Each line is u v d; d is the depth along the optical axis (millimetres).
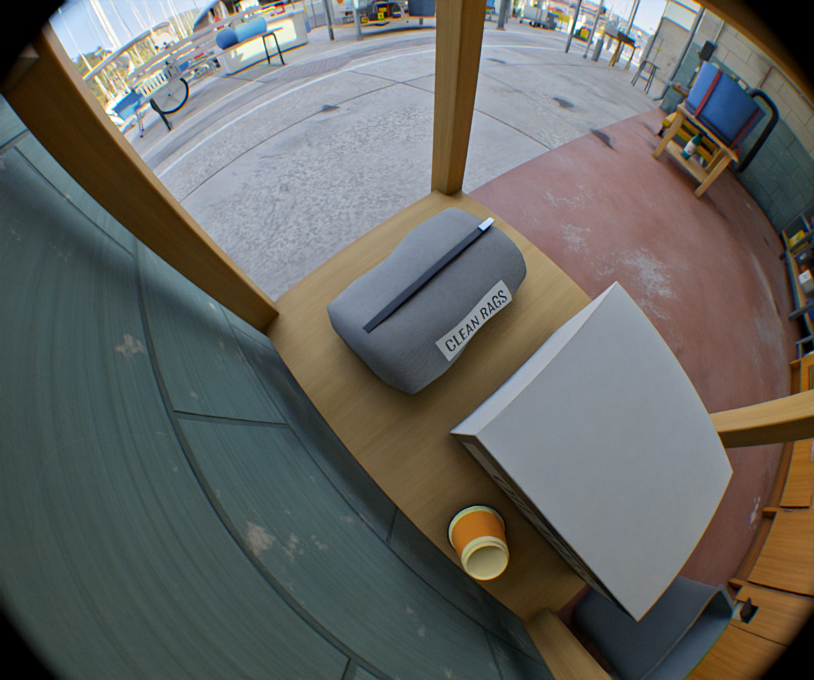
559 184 804
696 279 678
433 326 327
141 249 231
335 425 376
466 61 234
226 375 293
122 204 129
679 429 190
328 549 206
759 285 675
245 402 294
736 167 581
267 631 81
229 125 1124
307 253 731
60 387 63
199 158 1018
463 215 378
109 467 74
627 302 236
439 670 126
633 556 155
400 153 864
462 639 200
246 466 204
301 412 469
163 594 53
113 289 148
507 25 2587
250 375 368
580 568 202
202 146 1072
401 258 352
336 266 456
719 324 617
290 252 736
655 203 801
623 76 1785
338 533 246
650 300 653
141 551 61
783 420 108
